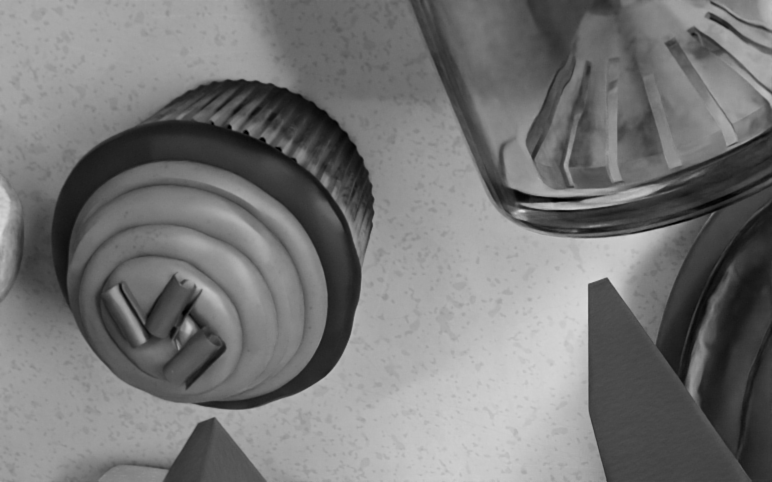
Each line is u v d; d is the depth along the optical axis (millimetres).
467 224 426
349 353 449
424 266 433
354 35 404
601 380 133
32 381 468
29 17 413
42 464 482
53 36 414
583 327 436
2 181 427
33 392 470
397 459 464
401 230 429
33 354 463
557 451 455
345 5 401
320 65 409
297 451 467
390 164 420
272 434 465
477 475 463
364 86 411
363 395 455
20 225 420
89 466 480
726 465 121
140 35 411
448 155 417
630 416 129
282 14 404
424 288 436
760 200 394
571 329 436
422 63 406
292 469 470
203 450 147
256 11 404
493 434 455
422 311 440
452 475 464
